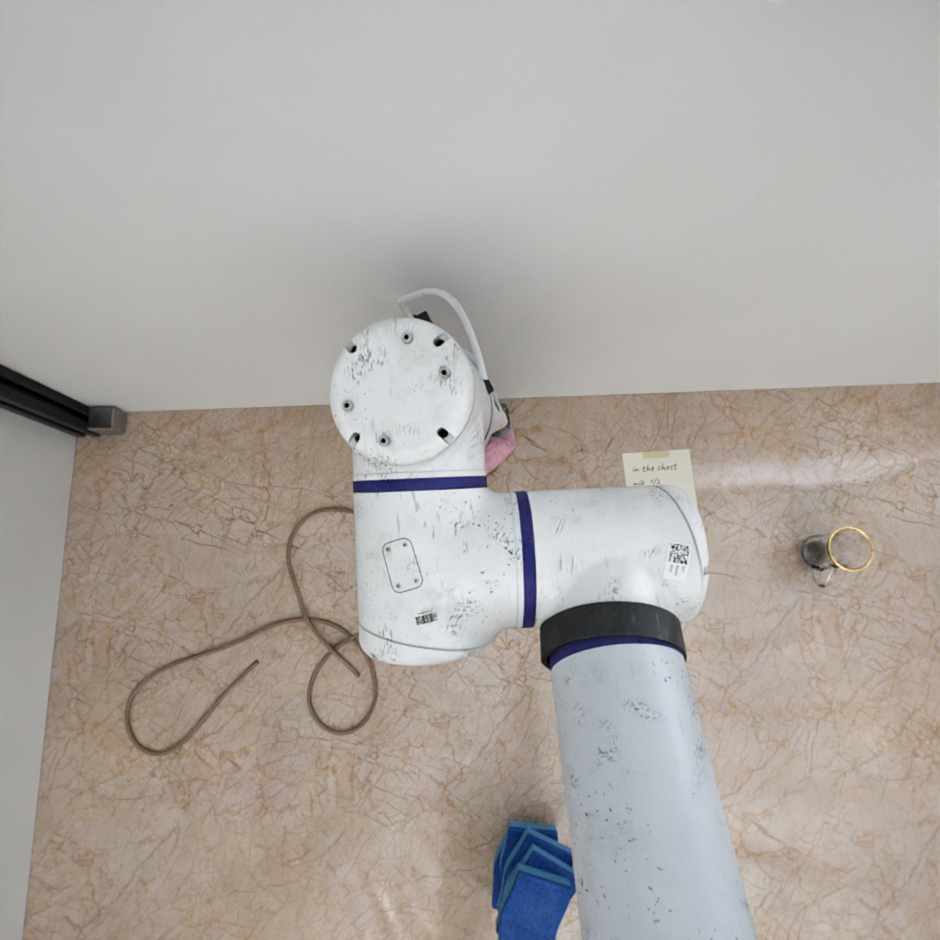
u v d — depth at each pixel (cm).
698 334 70.5
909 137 40.0
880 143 40.5
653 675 33.0
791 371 83.9
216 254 51.1
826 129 39.1
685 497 39.8
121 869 79.4
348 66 33.3
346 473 89.9
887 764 80.0
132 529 88.8
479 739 81.8
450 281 56.7
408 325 37.1
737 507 87.6
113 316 61.6
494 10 30.4
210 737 82.6
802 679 82.5
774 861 77.9
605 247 51.8
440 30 31.4
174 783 81.5
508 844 74.2
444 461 38.3
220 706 83.4
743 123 38.3
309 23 30.7
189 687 84.0
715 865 27.8
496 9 30.3
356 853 79.2
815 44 32.9
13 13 29.8
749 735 81.1
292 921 77.7
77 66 32.8
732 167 42.4
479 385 40.7
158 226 47.0
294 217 46.4
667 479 88.6
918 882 77.1
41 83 33.8
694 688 82.5
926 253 54.4
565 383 85.9
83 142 38.2
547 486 88.8
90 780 81.8
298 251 51.0
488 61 33.3
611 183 43.6
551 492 41.4
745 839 78.5
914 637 83.3
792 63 34.0
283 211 45.6
